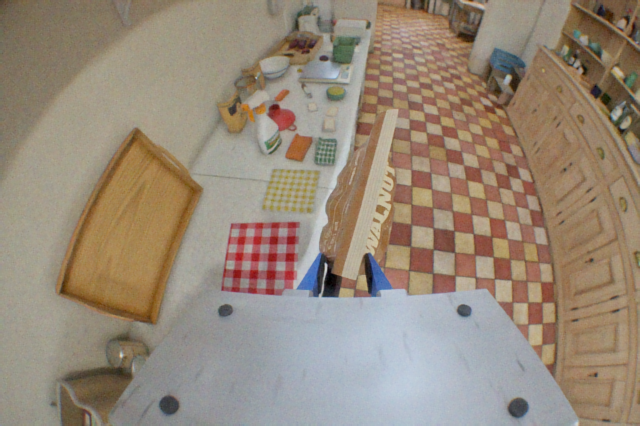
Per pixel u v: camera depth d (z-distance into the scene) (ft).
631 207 1.916
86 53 0.721
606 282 2.382
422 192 5.168
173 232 1.972
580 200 3.441
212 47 2.134
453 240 4.614
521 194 5.128
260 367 0.188
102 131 1.142
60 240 0.882
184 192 2.093
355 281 4.305
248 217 2.090
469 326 0.226
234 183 2.275
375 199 0.430
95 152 1.124
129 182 1.484
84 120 0.941
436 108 6.650
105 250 1.270
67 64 0.608
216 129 2.693
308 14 3.871
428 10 13.231
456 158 5.652
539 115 4.932
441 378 0.168
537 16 4.415
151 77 1.464
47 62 0.438
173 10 1.317
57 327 0.756
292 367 0.191
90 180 1.126
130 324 1.583
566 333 3.122
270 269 1.860
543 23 4.279
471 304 0.262
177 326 0.226
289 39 3.838
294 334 0.235
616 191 2.323
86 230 1.108
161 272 1.804
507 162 5.640
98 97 0.999
